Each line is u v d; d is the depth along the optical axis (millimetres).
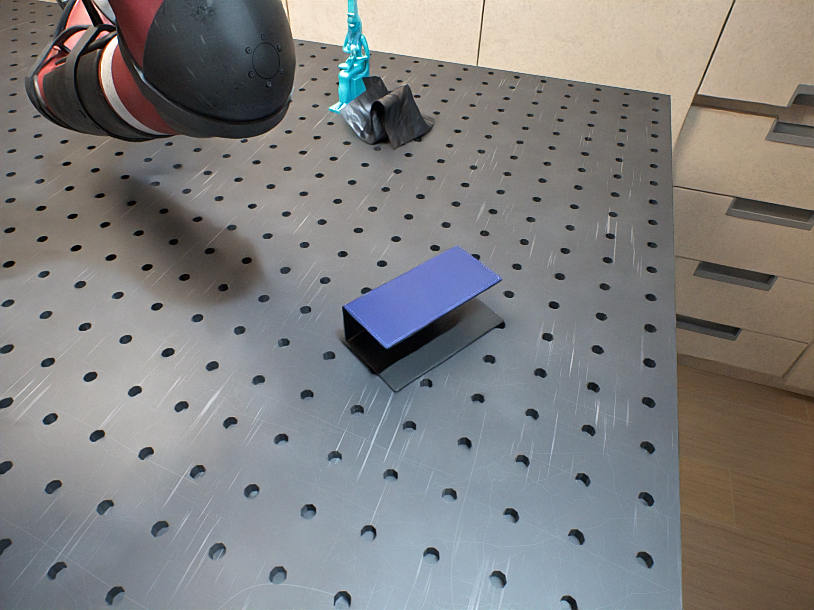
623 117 931
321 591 386
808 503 1341
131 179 759
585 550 410
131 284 608
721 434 1477
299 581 390
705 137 1150
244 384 513
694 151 1176
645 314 589
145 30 334
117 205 714
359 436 476
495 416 493
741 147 1141
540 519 426
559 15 1062
